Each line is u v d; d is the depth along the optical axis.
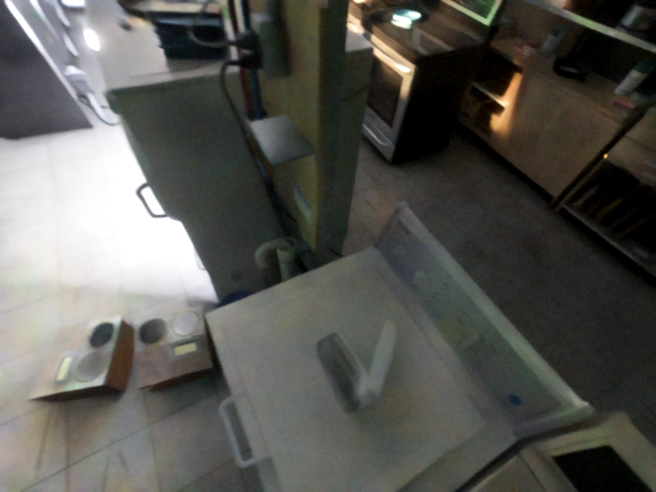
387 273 1.036
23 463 1.422
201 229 1.225
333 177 0.770
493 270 2.197
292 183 0.919
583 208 2.455
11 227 2.144
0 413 1.525
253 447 0.730
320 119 0.606
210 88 0.850
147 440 1.488
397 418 0.765
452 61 2.181
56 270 1.977
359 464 0.706
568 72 2.227
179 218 1.133
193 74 0.818
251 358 0.828
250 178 1.149
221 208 1.191
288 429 0.736
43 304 1.844
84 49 3.634
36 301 1.852
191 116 0.882
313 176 0.741
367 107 2.725
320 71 0.531
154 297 1.912
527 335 1.927
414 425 0.759
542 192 2.663
